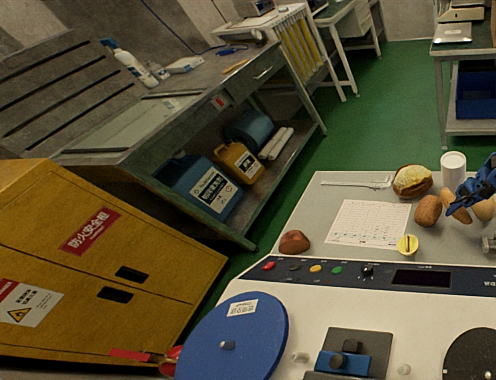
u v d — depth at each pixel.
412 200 0.662
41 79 0.868
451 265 0.490
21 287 0.672
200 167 1.275
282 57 1.600
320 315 0.401
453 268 0.480
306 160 1.995
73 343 0.783
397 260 0.553
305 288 0.433
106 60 1.057
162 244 1.063
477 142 1.962
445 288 0.425
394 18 3.428
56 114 0.915
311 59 1.985
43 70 0.871
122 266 0.923
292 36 1.769
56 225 0.749
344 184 0.714
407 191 0.620
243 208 1.467
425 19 3.410
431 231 0.595
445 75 2.770
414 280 0.447
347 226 0.623
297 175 1.886
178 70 1.332
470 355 0.336
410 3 3.266
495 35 1.243
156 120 1.028
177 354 0.786
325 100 2.628
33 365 0.793
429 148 1.962
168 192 0.996
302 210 0.671
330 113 2.442
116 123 1.053
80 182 0.804
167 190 0.992
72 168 0.856
